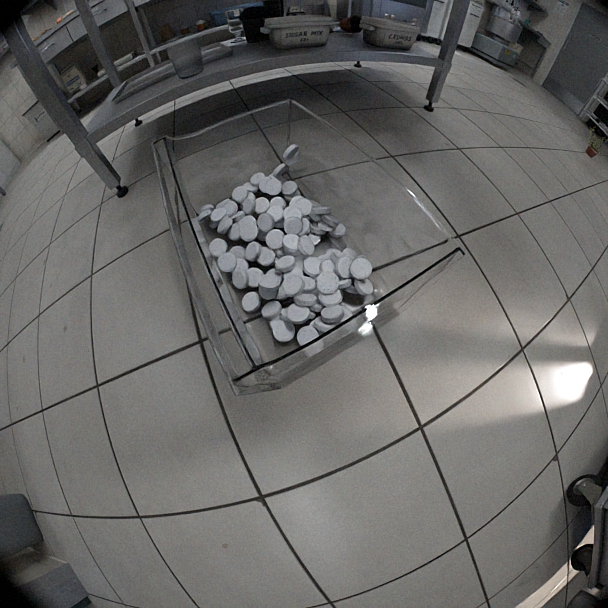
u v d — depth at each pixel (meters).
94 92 1.096
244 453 0.339
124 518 0.265
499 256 0.469
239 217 0.460
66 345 0.388
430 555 0.257
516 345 0.396
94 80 0.857
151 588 0.193
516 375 0.375
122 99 0.380
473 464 0.321
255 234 0.424
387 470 0.329
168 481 0.310
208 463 0.329
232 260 0.410
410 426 0.354
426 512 0.295
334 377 0.385
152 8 0.684
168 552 0.248
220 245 0.419
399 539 0.278
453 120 0.695
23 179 0.791
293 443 0.347
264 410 0.365
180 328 0.410
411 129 0.638
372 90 0.755
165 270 0.452
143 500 0.288
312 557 0.268
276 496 0.313
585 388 0.348
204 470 0.324
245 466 0.332
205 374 0.383
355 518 0.298
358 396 0.374
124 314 0.418
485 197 0.536
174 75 0.408
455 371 0.384
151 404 0.359
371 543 0.278
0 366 0.341
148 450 0.328
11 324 0.398
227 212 0.456
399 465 0.331
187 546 0.260
